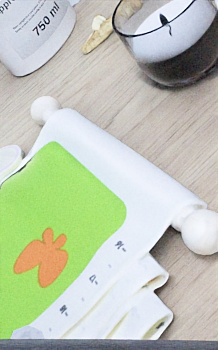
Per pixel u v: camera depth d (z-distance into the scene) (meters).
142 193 0.369
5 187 0.468
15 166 0.476
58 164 0.448
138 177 0.378
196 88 0.442
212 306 0.325
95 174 0.414
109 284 0.346
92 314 0.348
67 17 0.580
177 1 0.458
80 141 0.434
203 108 0.425
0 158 0.496
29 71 0.573
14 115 0.546
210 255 0.346
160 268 0.338
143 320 0.322
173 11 0.457
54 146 0.463
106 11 0.578
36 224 0.423
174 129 0.427
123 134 0.452
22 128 0.526
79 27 0.585
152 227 0.356
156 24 0.459
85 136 0.433
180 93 0.448
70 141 0.444
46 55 0.570
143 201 0.368
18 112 0.546
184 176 0.394
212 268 0.340
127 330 0.329
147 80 0.478
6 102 0.568
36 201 0.433
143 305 0.328
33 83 0.564
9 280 0.400
